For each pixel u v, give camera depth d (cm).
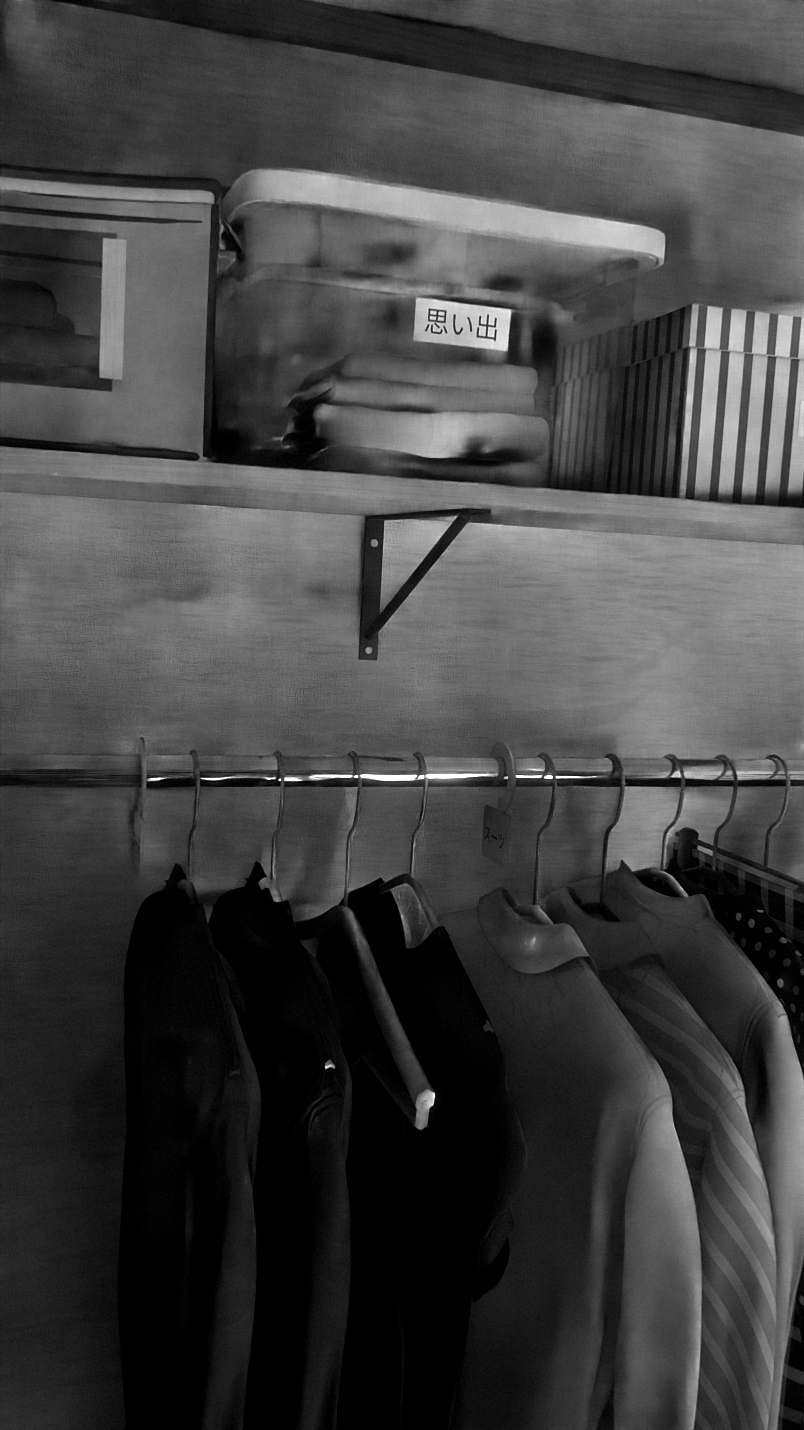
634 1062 93.0
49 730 127.7
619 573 144.5
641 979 104.4
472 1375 122.5
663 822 150.2
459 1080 92.7
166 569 129.2
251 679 133.3
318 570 134.0
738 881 122.7
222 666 132.2
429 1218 98.7
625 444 120.5
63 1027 131.9
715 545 147.7
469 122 132.9
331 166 129.2
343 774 104.2
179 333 94.9
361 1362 104.8
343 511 126.1
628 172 138.9
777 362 111.0
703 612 148.3
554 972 104.9
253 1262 81.8
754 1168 91.0
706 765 114.7
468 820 142.7
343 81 128.5
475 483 102.1
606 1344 100.0
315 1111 84.5
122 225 92.6
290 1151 87.1
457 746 141.2
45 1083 132.0
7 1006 129.9
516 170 135.1
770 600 150.8
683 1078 98.1
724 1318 92.7
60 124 121.1
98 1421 138.3
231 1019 88.0
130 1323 120.9
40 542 125.3
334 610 135.0
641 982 104.2
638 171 139.2
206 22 122.3
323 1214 83.3
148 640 129.6
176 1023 95.2
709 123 141.0
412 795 140.3
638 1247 91.2
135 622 129.0
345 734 137.1
